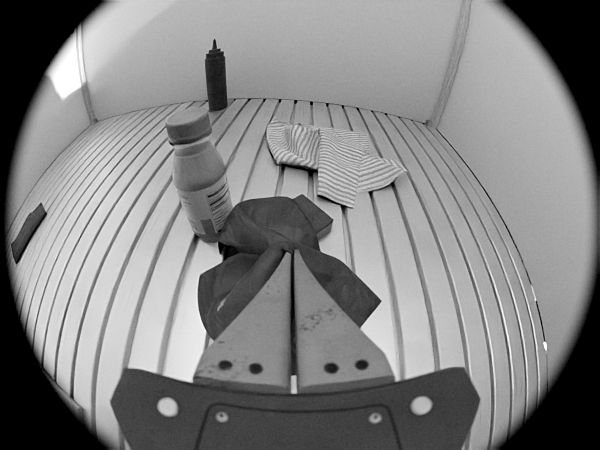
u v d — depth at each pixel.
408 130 0.544
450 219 0.322
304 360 0.065
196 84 0.543
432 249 0.275
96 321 0.158
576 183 0.129
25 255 0.161
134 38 0.359
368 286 0.235
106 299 0.180
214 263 0.237
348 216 0.303
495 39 0.228
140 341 0.162
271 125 0.437
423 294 0.243
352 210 0.310
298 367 0.063
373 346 0.069
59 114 0.340
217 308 0.182
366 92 0.568
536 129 0.213
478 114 0.393
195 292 0.211
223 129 0.446
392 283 0.243
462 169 0.447
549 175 0.199
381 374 0.055
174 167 0.180
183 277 0.230
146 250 0.235
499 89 0.291
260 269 0.173
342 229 0.285
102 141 0.432
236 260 0.223
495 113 0.329
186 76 0.516
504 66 0.244
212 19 0.383
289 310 0.098
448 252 0.274
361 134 0.472
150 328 0.175
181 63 0.479
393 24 0.386
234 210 0.229
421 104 0.570
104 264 0.209
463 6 0.256
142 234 0.249
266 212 0.249
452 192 0.375
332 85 0.560
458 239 0.296
